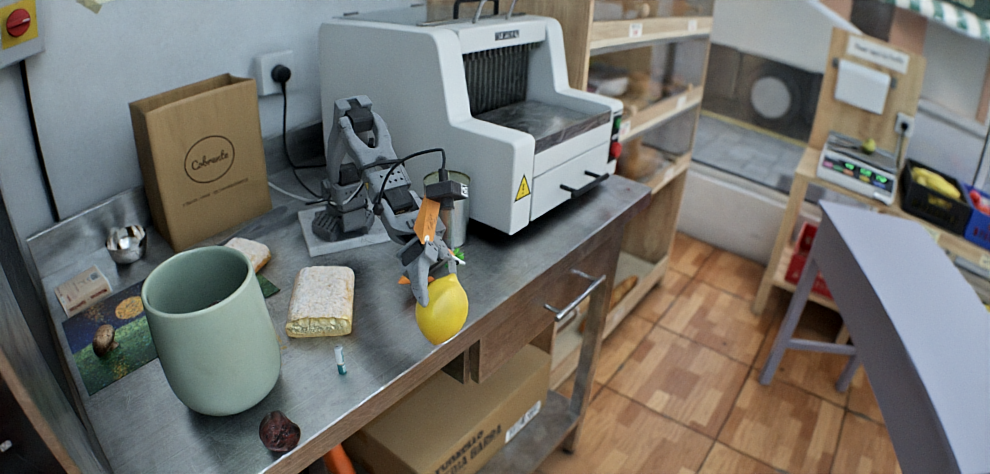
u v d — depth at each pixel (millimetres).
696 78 1831
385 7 1240
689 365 1946
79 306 649
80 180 772
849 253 1249
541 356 1392
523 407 1364
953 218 1524
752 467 1511
